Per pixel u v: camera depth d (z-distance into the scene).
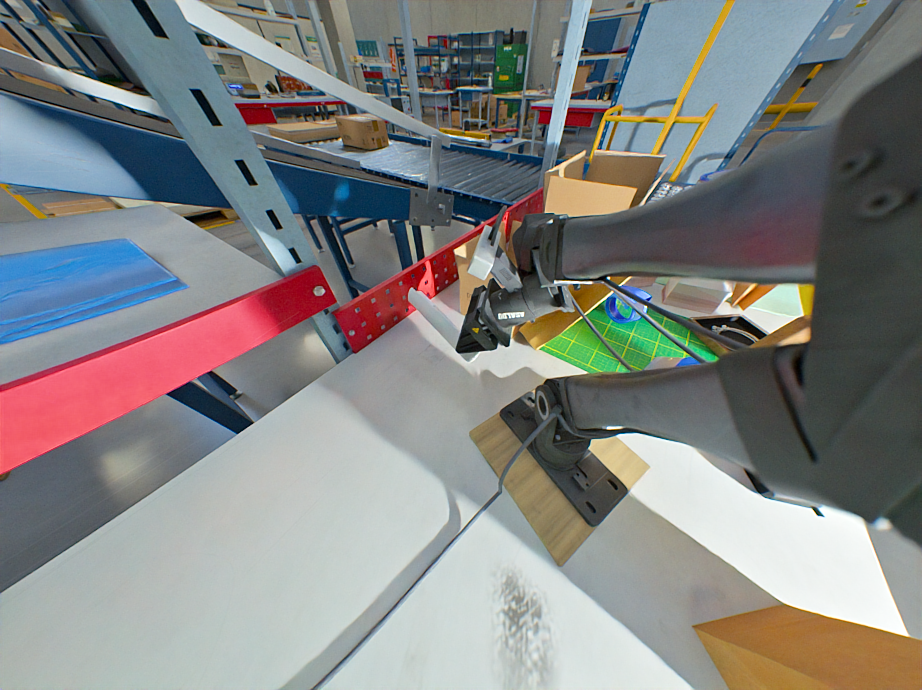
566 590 0.299
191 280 0.374
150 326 0.309
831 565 0.325
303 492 0.366
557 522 0.328
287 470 0.386
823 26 1.492
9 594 0.317
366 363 0.525
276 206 0.337
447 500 0.357
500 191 1.293
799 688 0.219
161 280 0.364
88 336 0.298
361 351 0.548
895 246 0.070
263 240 0.341
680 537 0.334
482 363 0.525
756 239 0.101
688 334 0.580
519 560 0.315
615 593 0.299
